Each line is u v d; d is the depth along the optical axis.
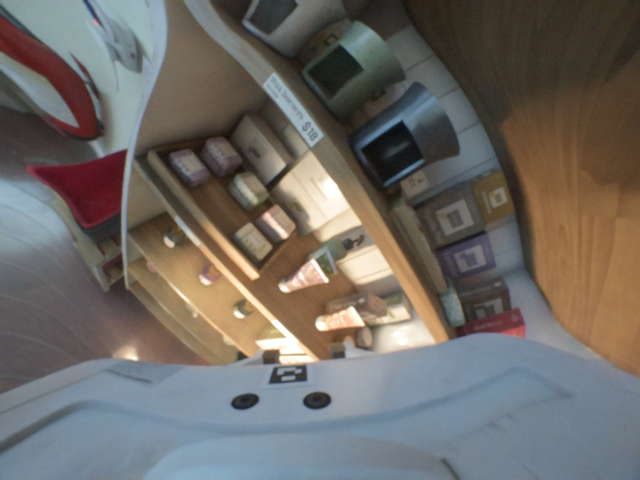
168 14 0.122
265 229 0.438
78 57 0.533
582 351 0.214
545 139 0.143
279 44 0.168
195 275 0.577
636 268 0.135
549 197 0.181
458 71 0.228
